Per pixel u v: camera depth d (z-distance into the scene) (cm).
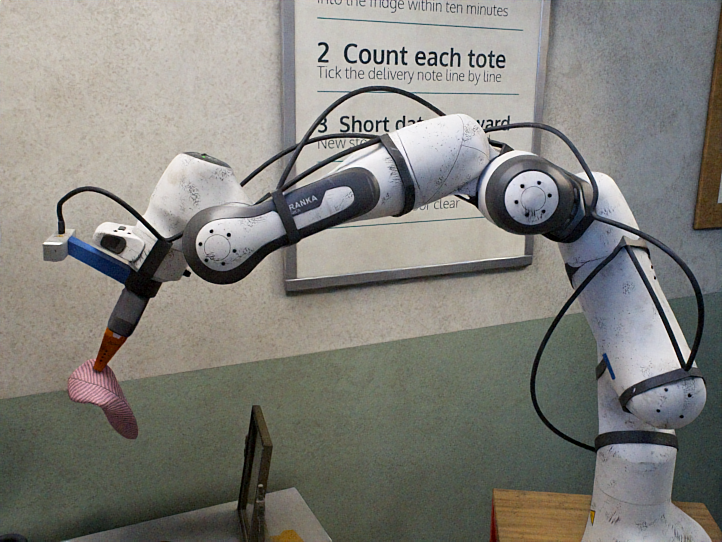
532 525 121.7
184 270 100.9
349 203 89.8
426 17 126.3
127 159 111.2
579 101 146.3
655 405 92.0
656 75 153.6
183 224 96.2
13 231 106.6
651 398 92.0
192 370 123.6
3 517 115.3
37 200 107.0
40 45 102.6
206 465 128.6
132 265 98.3
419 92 129.0
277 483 135.8
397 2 123.4
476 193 97.0
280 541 117.7
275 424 132.8
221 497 131.4
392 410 143.5
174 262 97.7
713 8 156.3
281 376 131.1
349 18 120.3
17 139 104.1
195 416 125.6
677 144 160.9
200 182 95.2
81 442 118.0
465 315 146.1
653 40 151.1
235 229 87.5
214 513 125.2
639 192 159.2
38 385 113.1
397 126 128.7
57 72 104.3
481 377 151.5
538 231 90.6
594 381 166.3
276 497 130.4
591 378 165.7
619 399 98.4
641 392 92.8
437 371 146.1
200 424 126.3
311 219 89.2
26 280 108.9
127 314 96.3
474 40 131.5
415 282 139.1
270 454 105.9
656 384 91.6
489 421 155.2
